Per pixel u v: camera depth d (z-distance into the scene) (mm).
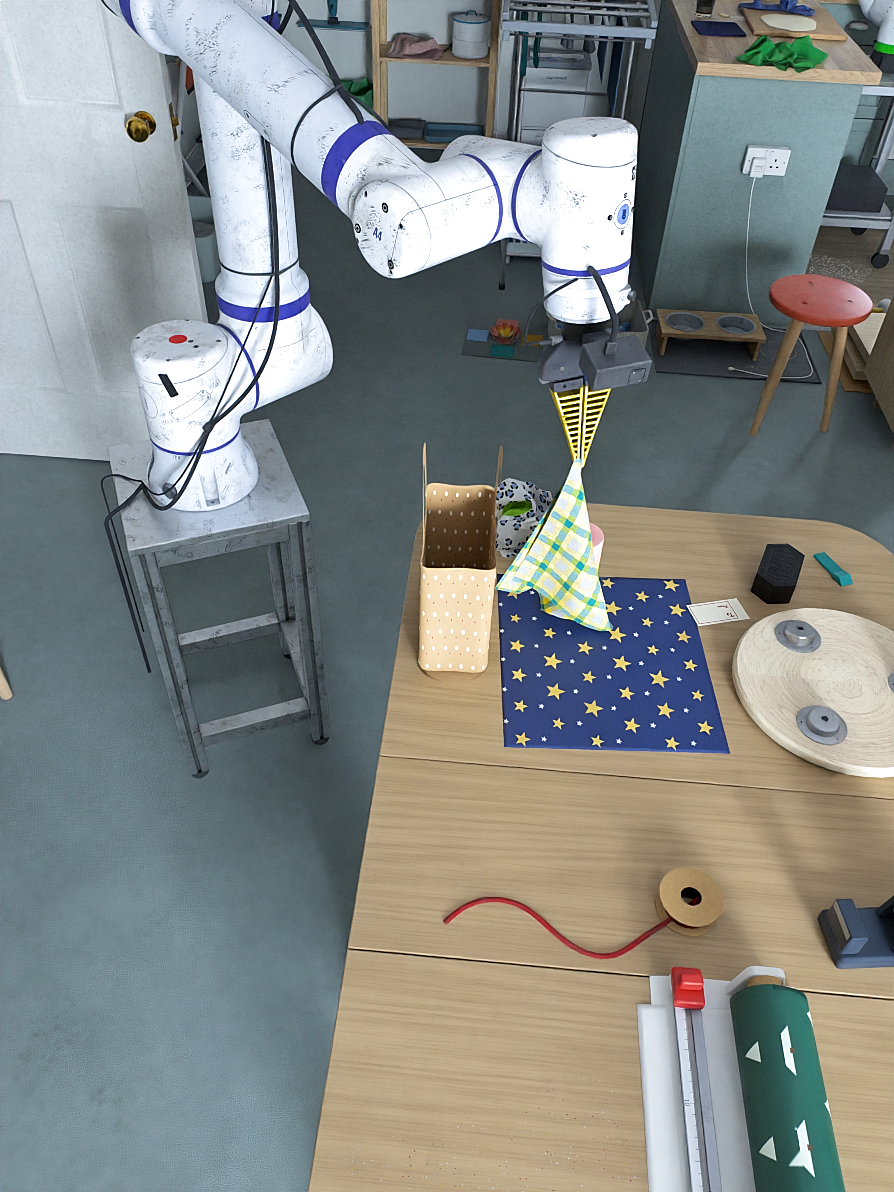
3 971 1719
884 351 3051
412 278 3851
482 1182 853
